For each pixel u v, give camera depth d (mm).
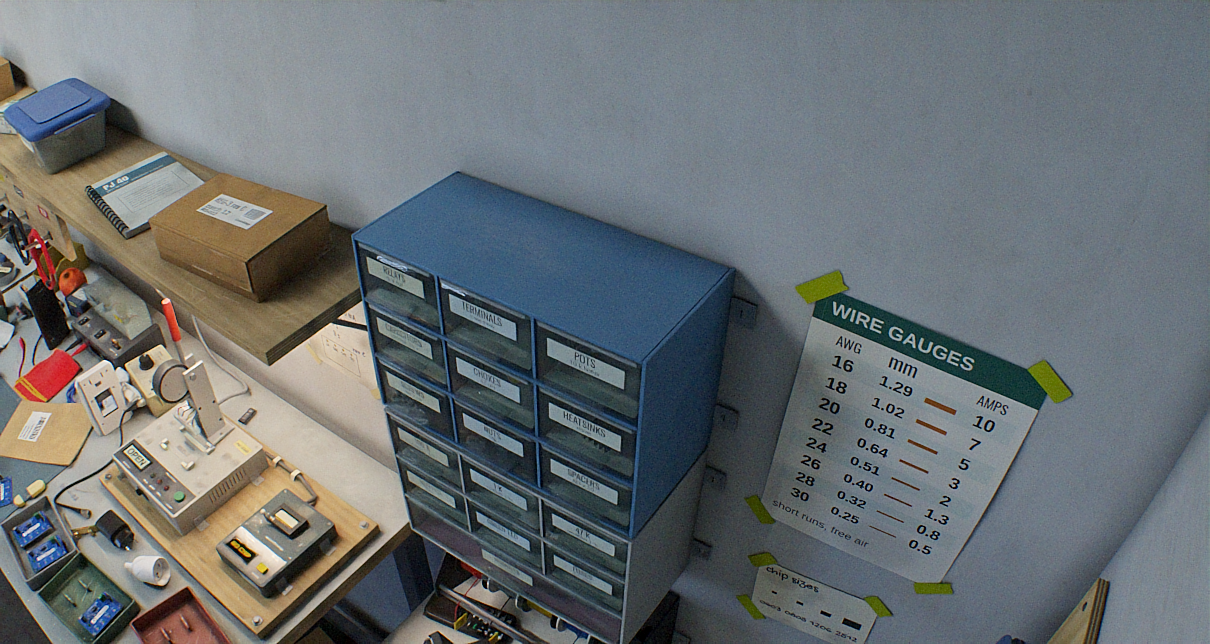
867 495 745
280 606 992
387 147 878
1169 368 509
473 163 816
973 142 528
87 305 1471
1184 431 521
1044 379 580
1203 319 475
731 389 778
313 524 1078
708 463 849
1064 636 605
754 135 627
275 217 904
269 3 870
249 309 862
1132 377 533
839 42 548
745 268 698
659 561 839
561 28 674
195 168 1137
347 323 986
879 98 553
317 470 1219
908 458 694
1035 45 466
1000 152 519
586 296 663
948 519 702
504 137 775
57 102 1153
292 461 1230
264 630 964
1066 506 621
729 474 840
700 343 688
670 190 700
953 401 639
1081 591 651
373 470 1227
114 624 921
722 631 1001
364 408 1219
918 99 536
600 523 749
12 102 1300
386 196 922
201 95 1056
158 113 1162
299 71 900
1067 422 586
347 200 970
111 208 1020
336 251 957
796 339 705
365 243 724
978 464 653
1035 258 541
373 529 1115
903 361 651
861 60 546
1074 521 623
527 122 749
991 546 691
